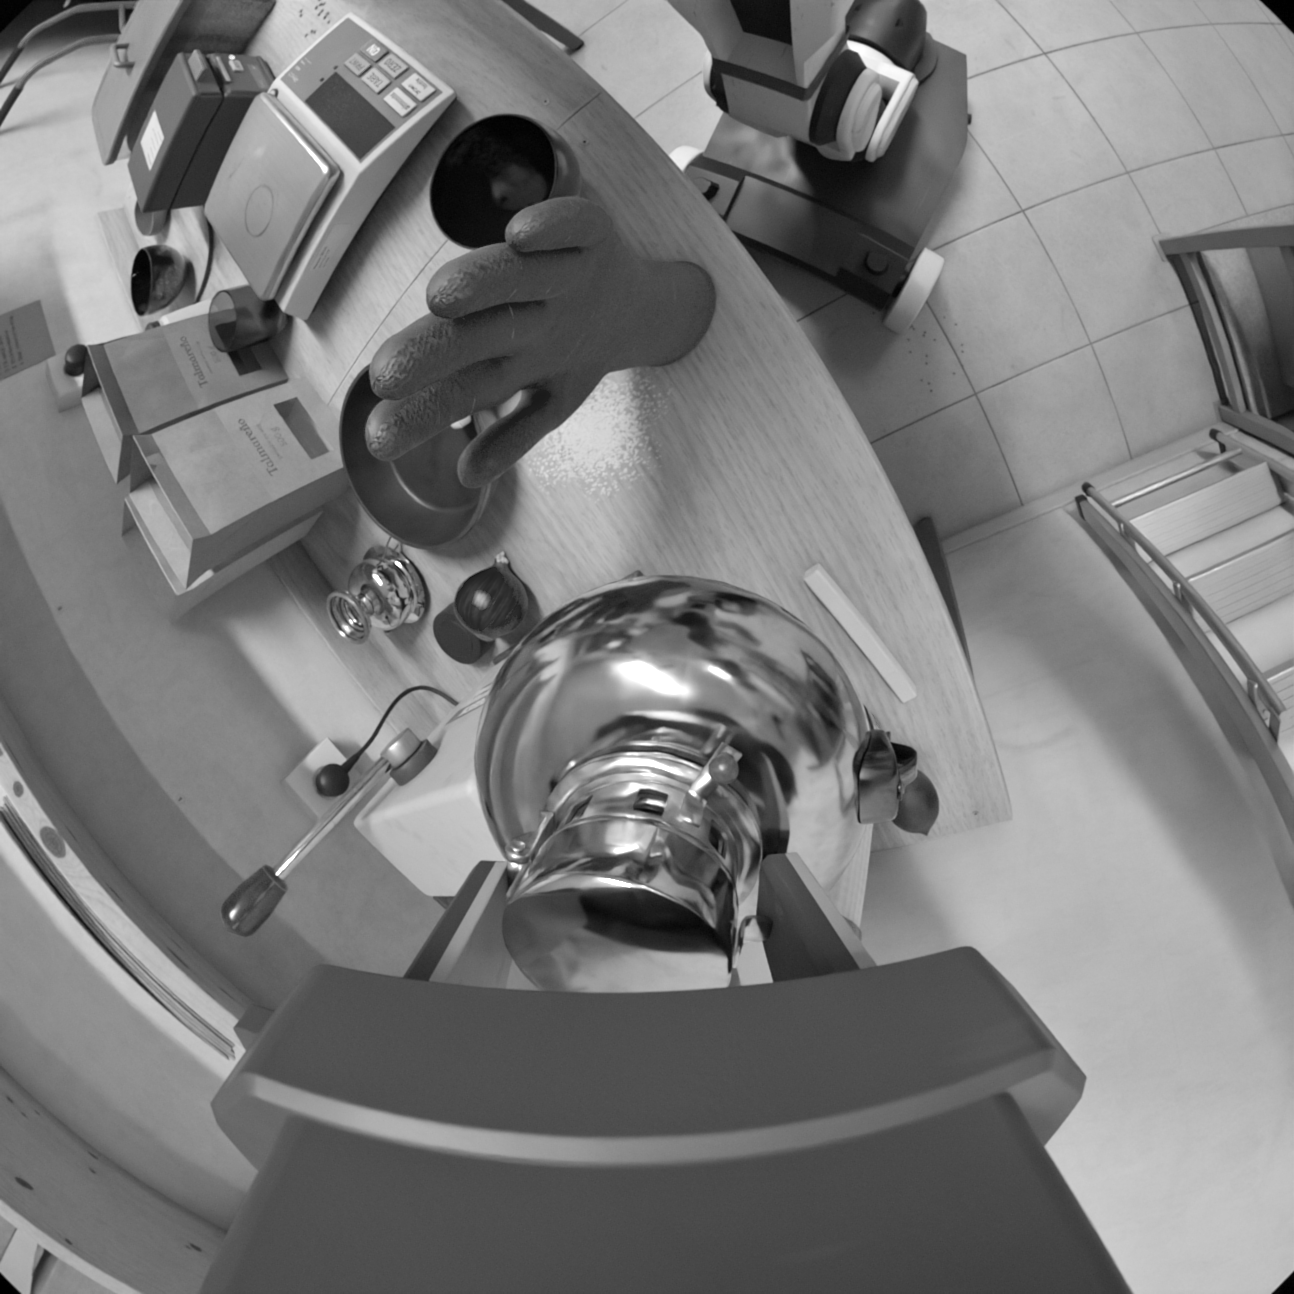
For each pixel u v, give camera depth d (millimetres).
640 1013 55
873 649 445
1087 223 639
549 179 317
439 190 289
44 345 350
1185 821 352
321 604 686
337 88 250
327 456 510
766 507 430
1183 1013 223
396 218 374
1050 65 425
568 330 222
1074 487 972
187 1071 329
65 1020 239
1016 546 976
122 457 363
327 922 555
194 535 365
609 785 123
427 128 291
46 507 374
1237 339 519
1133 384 789
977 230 772
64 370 368
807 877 108
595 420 438
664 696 122
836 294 985
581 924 94
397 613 597
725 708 120
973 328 905
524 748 134
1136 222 571
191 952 364
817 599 458
